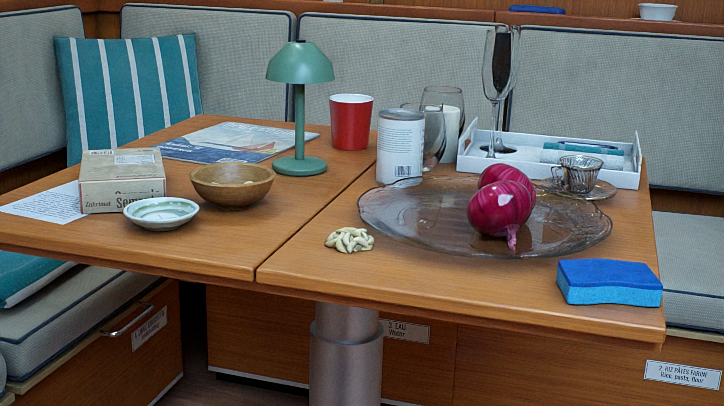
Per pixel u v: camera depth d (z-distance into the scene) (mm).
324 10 2346
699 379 1687
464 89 2224
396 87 2278
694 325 1623
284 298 1924
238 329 1986
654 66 2077
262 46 2370
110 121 2223
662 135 2099
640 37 2083
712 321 1604
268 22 2354
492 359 1813
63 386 1538
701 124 2069
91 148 2207
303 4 2359
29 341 1360
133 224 1071
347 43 2297
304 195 1213
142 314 1639
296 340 1947
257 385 2066
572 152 1331
